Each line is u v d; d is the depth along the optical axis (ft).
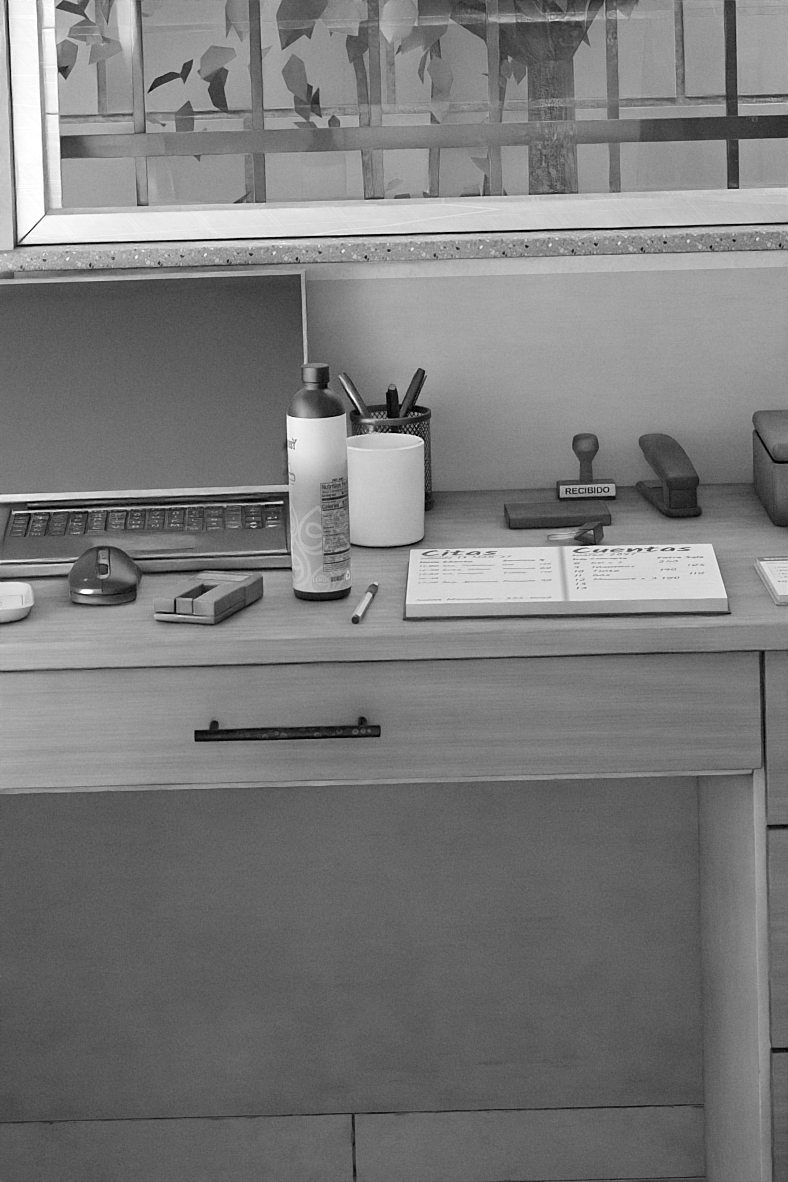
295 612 10.269
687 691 10.046
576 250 11.769
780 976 10.124
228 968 12.095
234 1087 12.136
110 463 11.553
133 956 12.094
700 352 11.871
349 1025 12.110
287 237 11.962
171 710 10.067
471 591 10.265
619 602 10.115
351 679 10.053
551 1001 12.095
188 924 12.081
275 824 12.044
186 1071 12.132
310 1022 12.111
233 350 11.614
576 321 11.865
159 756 10.080
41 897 12.078
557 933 12.071
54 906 12.080
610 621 10.051
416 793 12.028
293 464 10.379
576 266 11.847
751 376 11.877
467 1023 12.105
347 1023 12.110
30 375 11.591
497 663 10.044
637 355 11.874
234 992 12.103
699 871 11.965
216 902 12.073
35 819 12.051
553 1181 12.157
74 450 11.557
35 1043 12.128
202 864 12.060
